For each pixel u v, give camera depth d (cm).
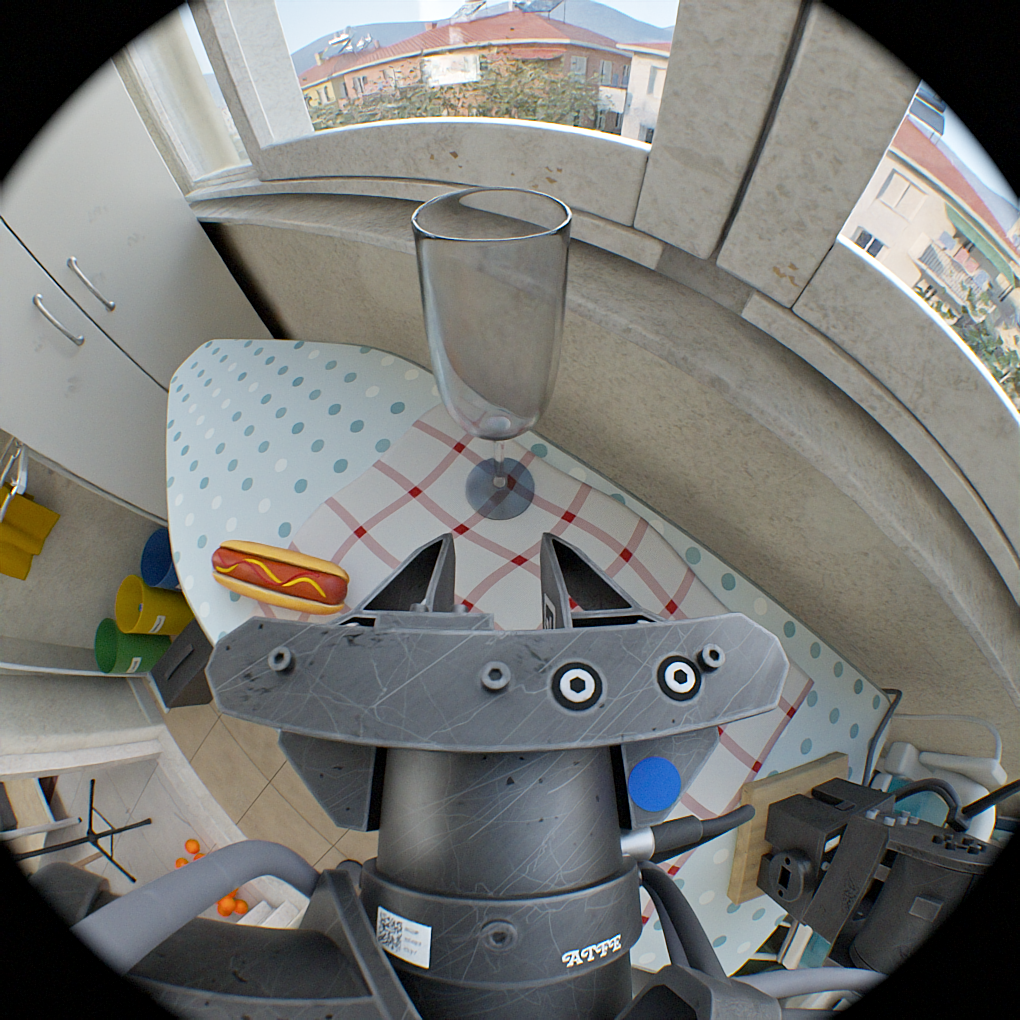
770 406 15.5
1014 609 9.2
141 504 62.6
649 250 16.4
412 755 5.8
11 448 35.7
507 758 5.4
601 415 33.6
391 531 27.7
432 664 5.3
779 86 5.3
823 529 23.1
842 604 26.7
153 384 52.2
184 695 80.4
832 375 14.1
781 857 12.3
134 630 78.6
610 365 27.4
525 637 5.7
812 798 15.8
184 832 72.7
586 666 5.2
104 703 69.5
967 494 10.0
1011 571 8.2
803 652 22.7
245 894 65.3
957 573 11.3
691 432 27.1
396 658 5.3
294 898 68.1
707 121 8.3
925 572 12.4
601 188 14.9
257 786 85.8
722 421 23.8
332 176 24.4
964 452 9.3
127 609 85.6
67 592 66.0
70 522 62.1
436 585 9.2
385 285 37.0
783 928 36.0
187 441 32.5
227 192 33.5
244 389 34.8
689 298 18.8
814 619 32.2
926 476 13.9
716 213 12.2
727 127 8.0
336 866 76.0
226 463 30.9
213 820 77.6
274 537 27.8
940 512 12.9
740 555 34.9
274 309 71.4
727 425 23.7
